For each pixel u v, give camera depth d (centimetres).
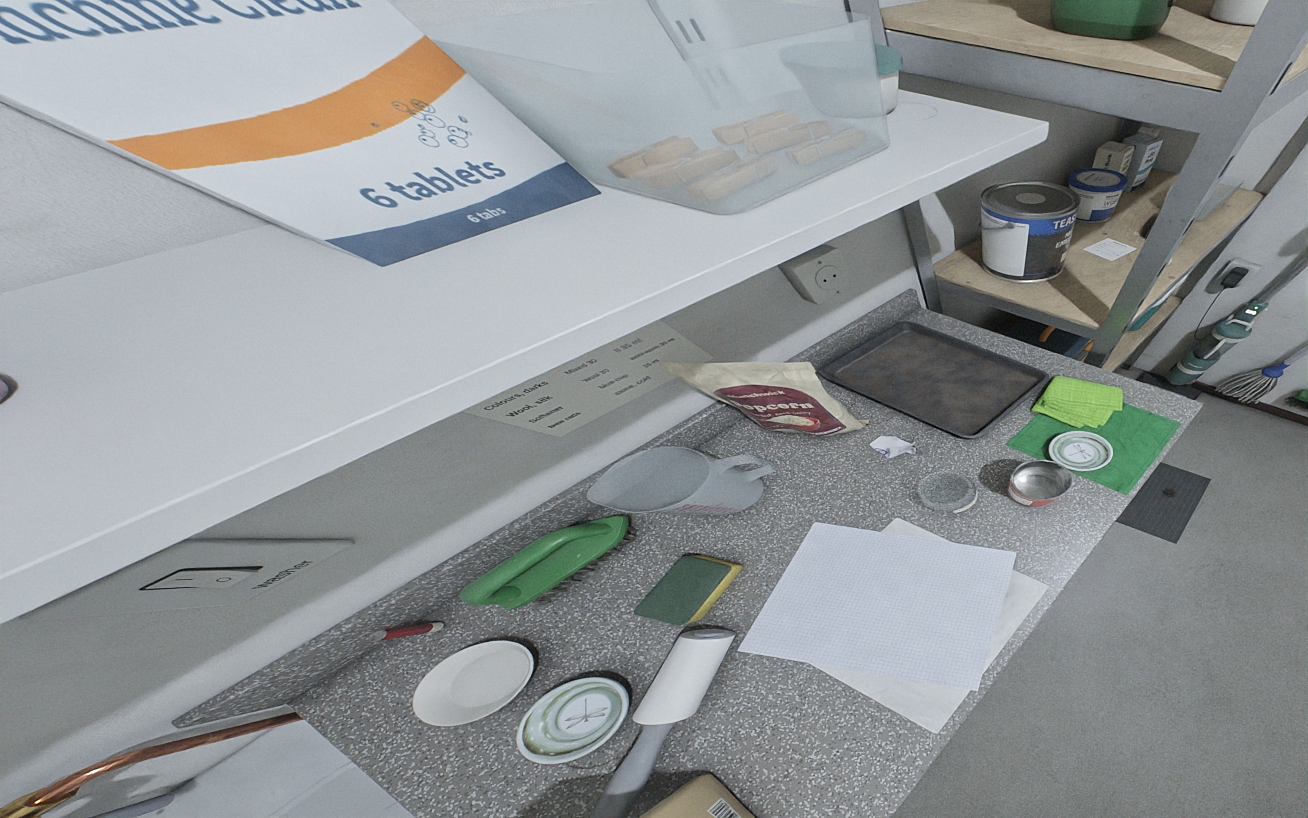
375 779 38.1
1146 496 147.3
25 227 18.8
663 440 54.0
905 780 39.6
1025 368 68.8
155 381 16.4
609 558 50.3
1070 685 113.6
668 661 40.8
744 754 40.2
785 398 47.5
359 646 42.5
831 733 41.5
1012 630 47.5
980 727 107.4
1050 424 64.6
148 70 14.2
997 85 37.4
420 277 20.6
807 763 40.1
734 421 61.8
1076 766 103.6
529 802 37.7
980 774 102.0
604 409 46.2
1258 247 107.1
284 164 17.1
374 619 41.7
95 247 20.2
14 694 28.2
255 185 16.9
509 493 44.8
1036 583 50.6
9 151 17.6
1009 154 34.6
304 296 19.5
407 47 17.6
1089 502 57.3
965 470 59.4
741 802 38.3
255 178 16.8
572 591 48.0
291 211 17.9
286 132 16.7
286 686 39.8
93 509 13.4
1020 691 112.3
